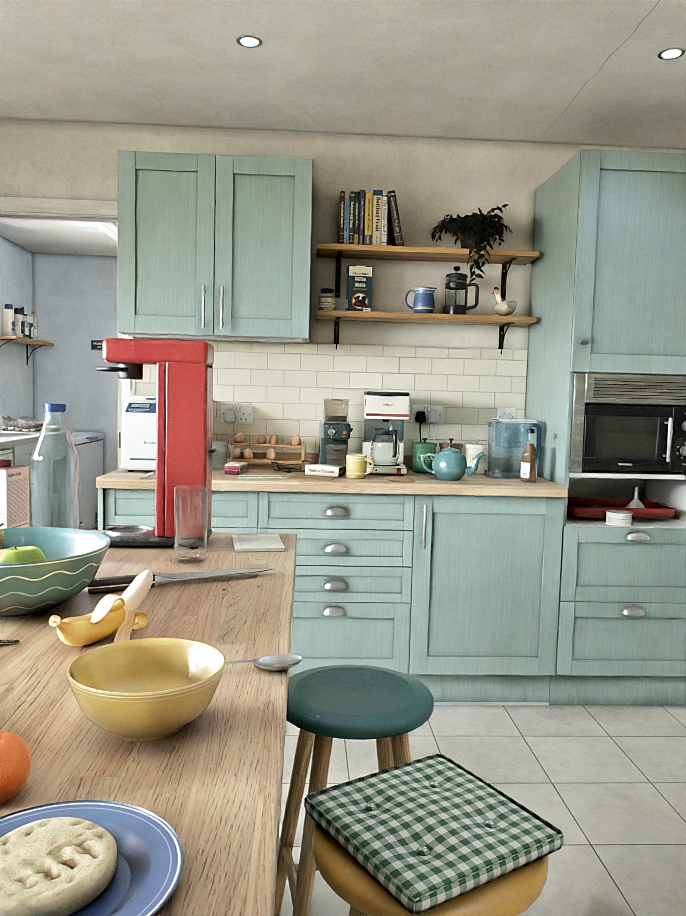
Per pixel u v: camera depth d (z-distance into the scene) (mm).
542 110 2959
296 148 3282
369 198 3133
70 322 6498
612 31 2313
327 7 2215
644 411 2875
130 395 3314
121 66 2657
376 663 2890
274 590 1240
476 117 3051
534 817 1012
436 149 3314
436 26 2311
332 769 2447
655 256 2827
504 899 879
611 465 2885
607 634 2938
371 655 2894
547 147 3339
